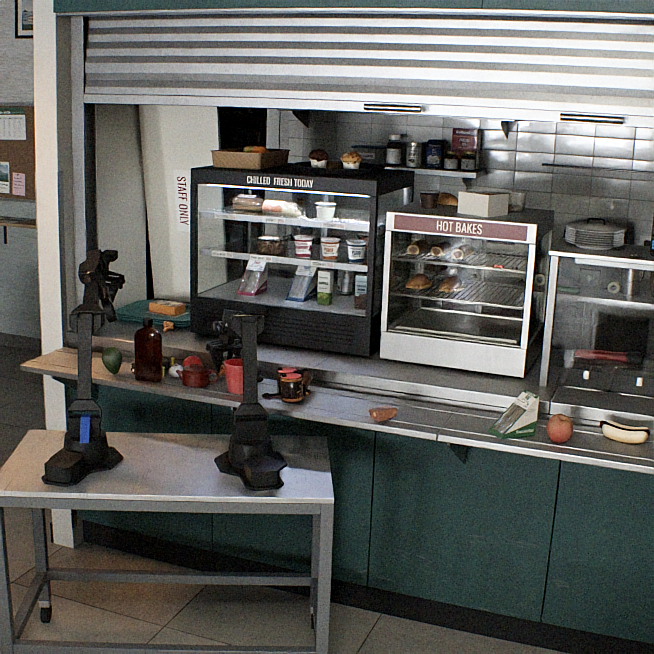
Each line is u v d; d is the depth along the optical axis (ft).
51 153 10.714
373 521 10.356
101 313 9.250
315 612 9.483
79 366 8.920
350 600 10.838
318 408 9.399
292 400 9.501
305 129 17.269
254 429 8.960
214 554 11.407
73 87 10.734
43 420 16.483
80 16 10.415
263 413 8.970
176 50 10.219
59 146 10.707
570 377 10.082
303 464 9.123
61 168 10.800
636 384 9.858
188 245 12.577
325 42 9.603
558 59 8.777
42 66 10.503
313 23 9.643
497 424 8.902
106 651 8.693
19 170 19.814
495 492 9.748
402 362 10.476
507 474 9.655
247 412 8.932
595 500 9.367
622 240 9.595
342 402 9.628
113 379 10.104
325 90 9.673
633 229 15.518
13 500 8.263
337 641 10.134
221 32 10.012
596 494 9.349
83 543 12.101
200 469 8.911
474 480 9.805
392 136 16.054
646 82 8.501
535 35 8.839
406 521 10.206
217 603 10.819
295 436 9.852
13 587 10.919
